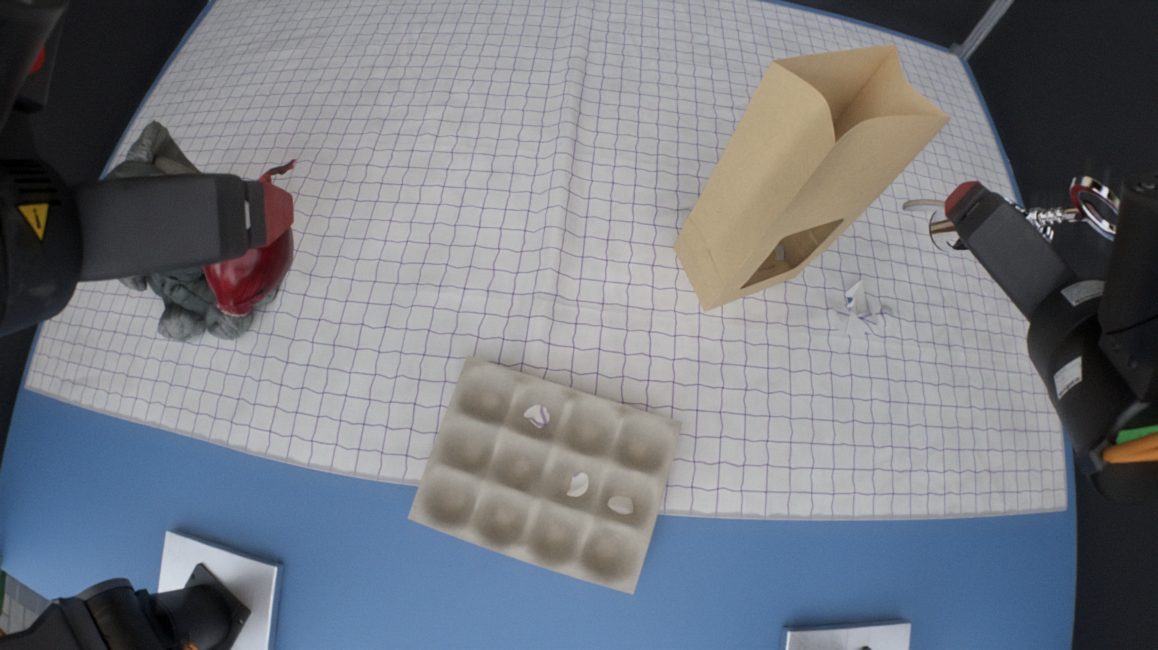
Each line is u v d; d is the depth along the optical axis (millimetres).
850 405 469
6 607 1007
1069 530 408
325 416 466
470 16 660
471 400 458
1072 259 471
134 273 120
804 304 506
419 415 467
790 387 476
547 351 485
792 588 410
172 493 434
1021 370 478
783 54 641
